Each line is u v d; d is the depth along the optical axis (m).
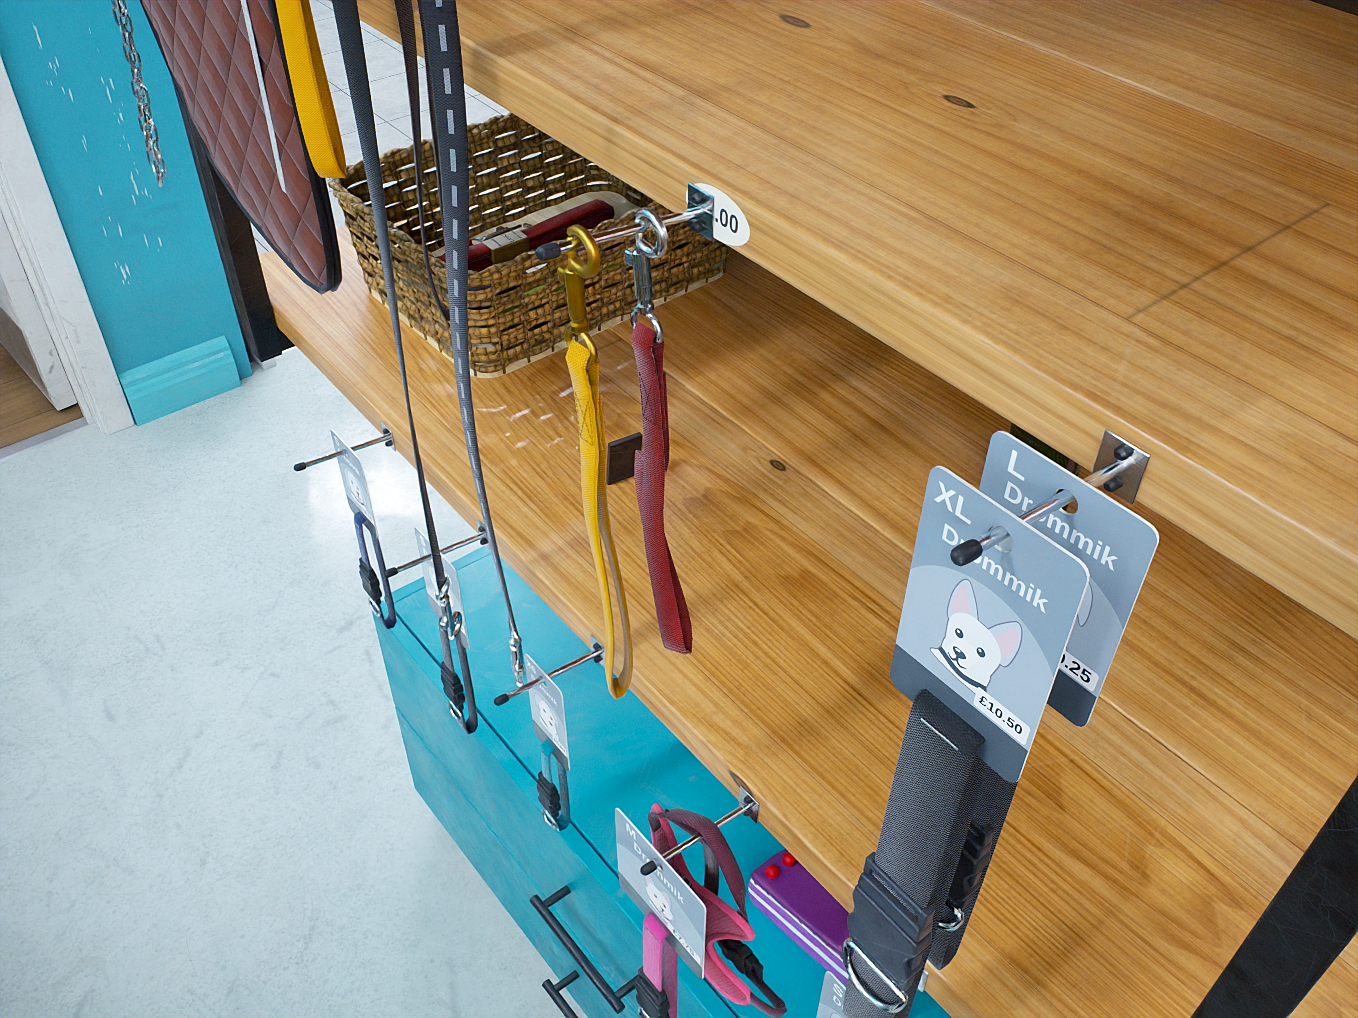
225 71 0.784
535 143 1.231
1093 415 0.400
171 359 2.421
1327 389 0.405
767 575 0.881
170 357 2.420
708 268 1.167
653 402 0.568
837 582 0.876
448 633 0.875
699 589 0.869
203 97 0.843
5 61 1.937
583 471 0.576
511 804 1.306
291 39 0.645
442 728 1.410
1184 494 0.384
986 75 0.603
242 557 2.156
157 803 1.766
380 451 2.385
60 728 1.866
